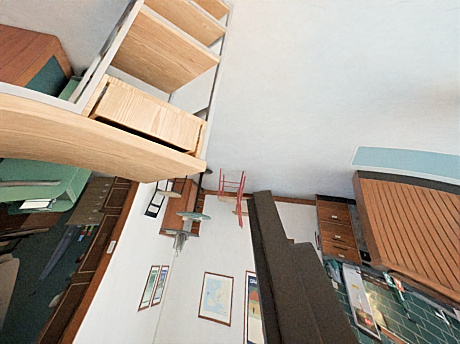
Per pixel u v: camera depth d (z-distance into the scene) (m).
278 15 1.523
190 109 2.703
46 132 0.757
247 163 3.975
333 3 1.412
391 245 3.021
